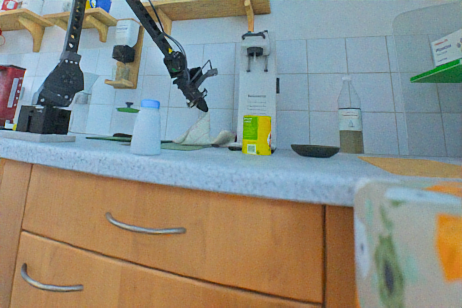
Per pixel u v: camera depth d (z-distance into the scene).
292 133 0.930
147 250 0.397
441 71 0.653
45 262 0.442
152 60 1.196
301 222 0.348
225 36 1.130
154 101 0.490
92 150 0.457
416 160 0.563
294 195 0.330
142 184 0.431
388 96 0.870
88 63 1.307
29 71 1.425
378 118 0.860
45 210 0.472
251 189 0.347
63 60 0.621
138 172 0.402
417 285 0.144
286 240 0.346
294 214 0.353
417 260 0.148
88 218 0.442
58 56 1.387
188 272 0.370
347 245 0.324
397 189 0.226
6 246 0.476
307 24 1.038
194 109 1.068
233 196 0.384
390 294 0.183
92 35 1.366
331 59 0.962
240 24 1.125
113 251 0.412
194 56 1.137
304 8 1.060
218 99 1.050
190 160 0.414
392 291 0.180
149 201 0.419
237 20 1.135
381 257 0.207
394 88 0.871
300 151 0.619
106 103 1.205
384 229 0.204
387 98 0.869
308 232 0.341
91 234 0.432
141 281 0.386
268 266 0.343
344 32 0.985
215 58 1.105
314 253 0.332
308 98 0.949
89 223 0.438
